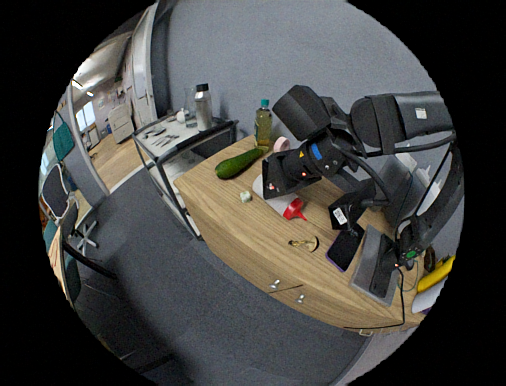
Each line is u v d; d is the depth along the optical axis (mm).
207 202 357
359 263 231
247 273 558
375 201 115
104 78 1339
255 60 383
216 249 645
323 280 230
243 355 438
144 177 1500
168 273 817
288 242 289
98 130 2785
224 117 694
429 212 85
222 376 253
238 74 471
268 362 387
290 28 206
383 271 188
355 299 184
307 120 143
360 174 424
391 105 68
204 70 537
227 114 668
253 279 581
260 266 349
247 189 394
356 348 287
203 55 461
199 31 329
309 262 261
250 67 419
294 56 299
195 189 385
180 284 778
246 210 347
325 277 235
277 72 382
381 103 76
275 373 291
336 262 248
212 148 938
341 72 249
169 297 687
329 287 217
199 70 551
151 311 557
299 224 326
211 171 439
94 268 398
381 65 126
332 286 218
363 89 239
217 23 268
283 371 301
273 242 294
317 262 260
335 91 312
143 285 689
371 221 329
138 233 991
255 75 437
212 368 308
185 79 653
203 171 438
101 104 2224
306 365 314
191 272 858
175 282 781
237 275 882
